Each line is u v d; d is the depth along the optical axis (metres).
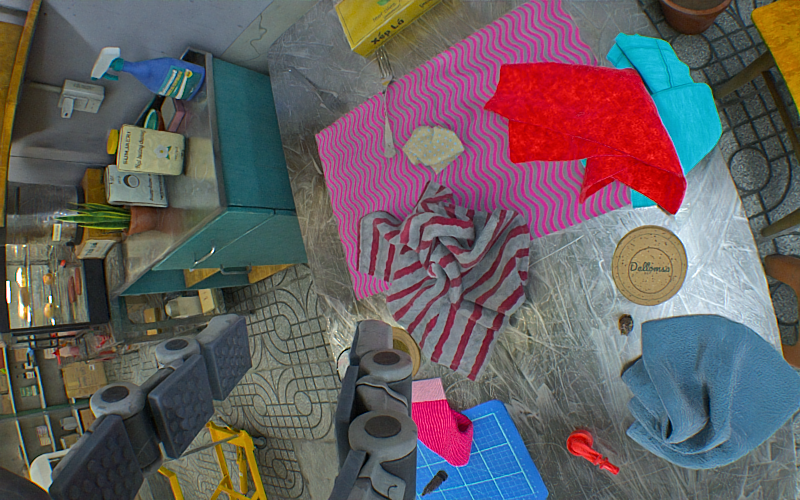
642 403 0.368
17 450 2.861
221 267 1.232
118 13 0.654
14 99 0.454
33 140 0.891
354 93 0.653
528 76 0.466
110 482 0.062
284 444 1.888
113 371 3.784
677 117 0.357
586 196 0.438
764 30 0.453
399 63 0.601
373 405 0.089
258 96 0.992
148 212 0.960
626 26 0.406
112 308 1.369
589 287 0.441
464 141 0.535
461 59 0.538
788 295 0.752
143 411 0.081
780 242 0.772
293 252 1.369
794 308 0.739
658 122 0.361
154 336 2.071
